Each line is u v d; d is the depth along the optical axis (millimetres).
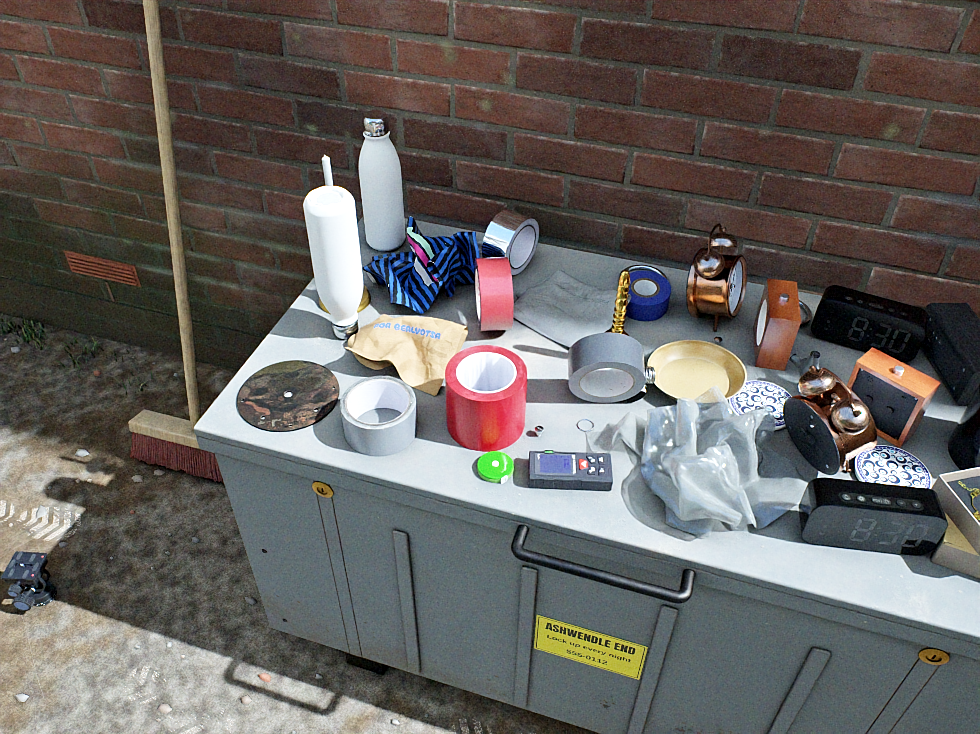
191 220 1955
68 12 1686
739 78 1355
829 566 1041
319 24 1529
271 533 1366
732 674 1208
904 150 1346
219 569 1805
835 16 1250
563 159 1546
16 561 1689
